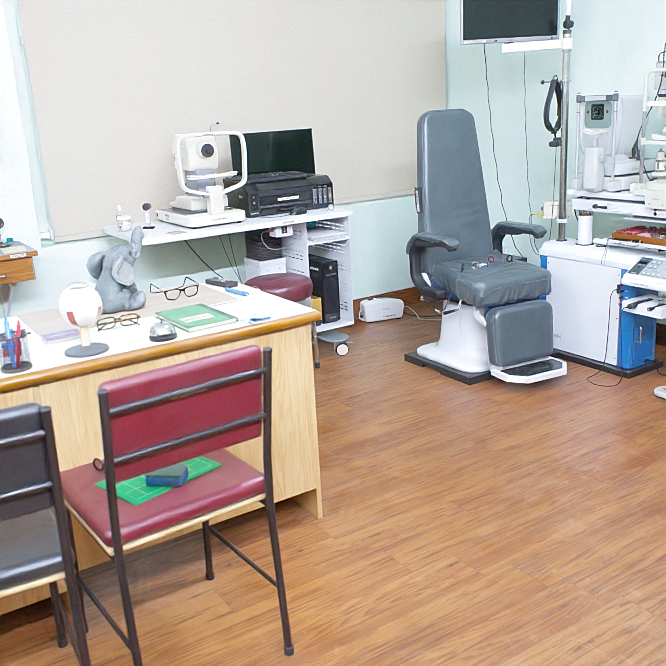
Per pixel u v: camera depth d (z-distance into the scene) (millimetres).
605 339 4043
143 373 1717
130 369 2283
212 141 4078
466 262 4156
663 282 3595
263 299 2770
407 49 5214
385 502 2867
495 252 4307
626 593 2279
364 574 2440
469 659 2049
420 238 4057
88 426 2250
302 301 4434
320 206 4441
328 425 3577
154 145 4425
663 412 3514
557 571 2401
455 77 5380
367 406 3772
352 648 2114
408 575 2423
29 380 2101
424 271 4230
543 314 3923
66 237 4261
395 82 5216
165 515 1865
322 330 4436
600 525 2639
